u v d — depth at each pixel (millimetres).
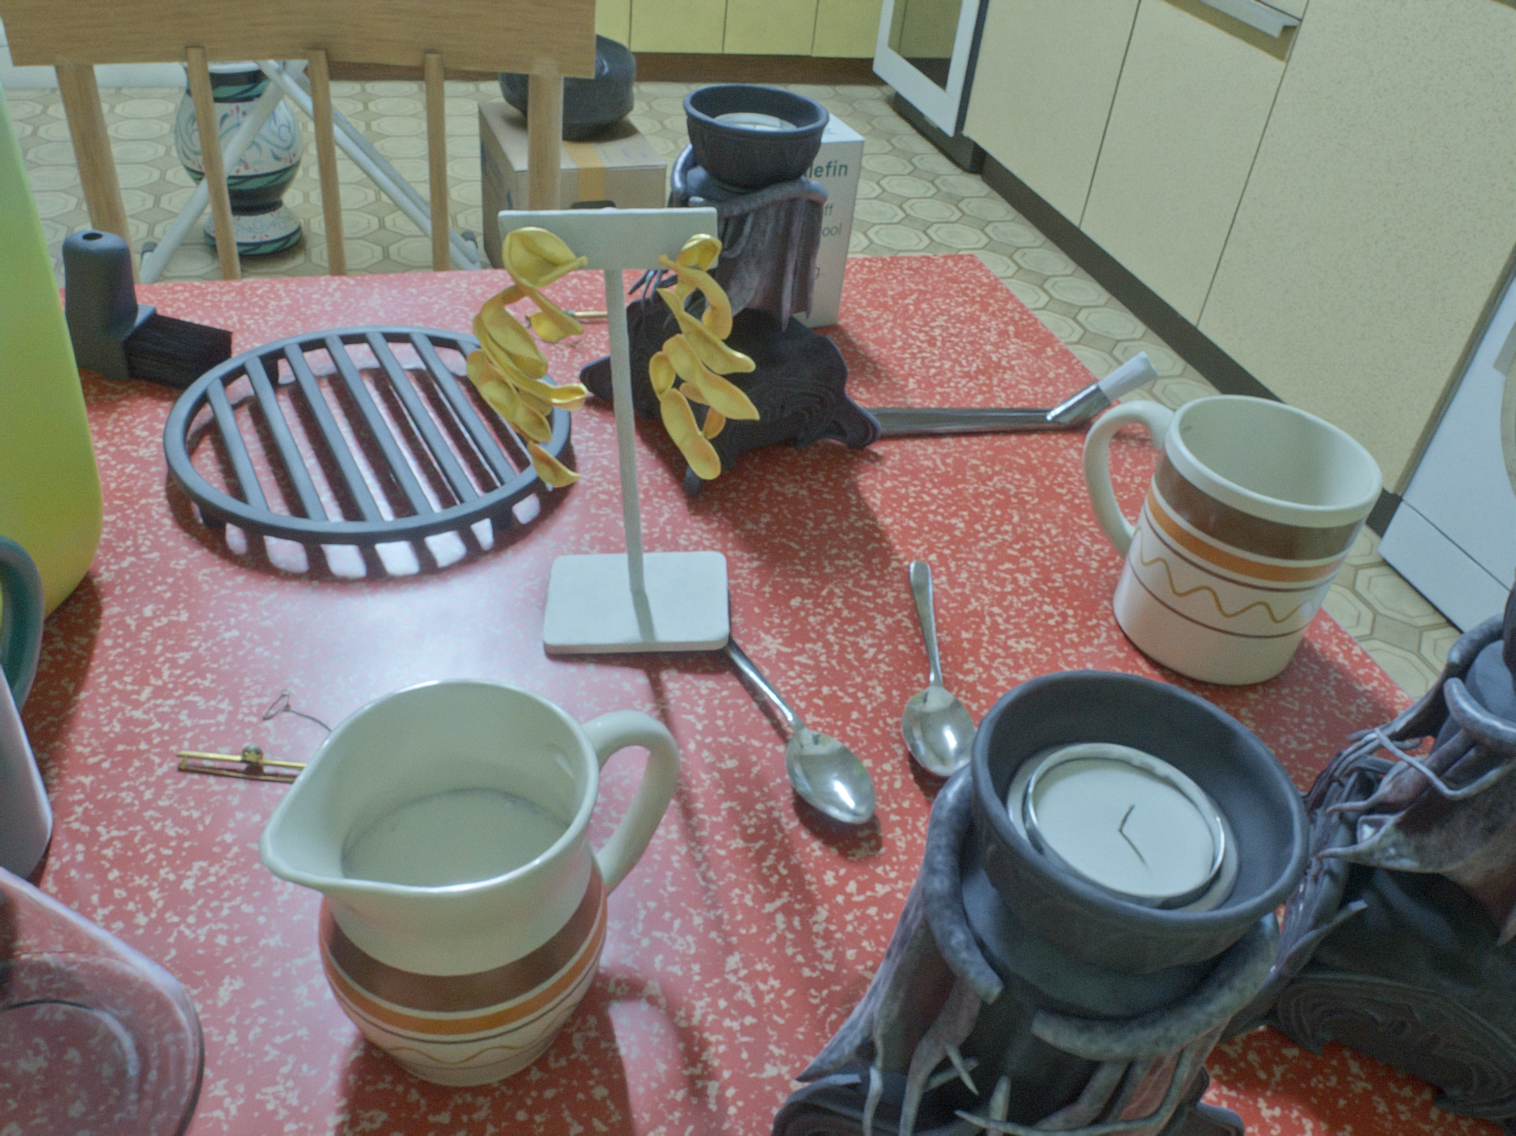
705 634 466
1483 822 302
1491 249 1626
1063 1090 244
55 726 410
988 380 676
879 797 425
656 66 3449
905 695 468
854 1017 271
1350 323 1883
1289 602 461
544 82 897
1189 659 485
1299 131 1939
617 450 581
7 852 347
